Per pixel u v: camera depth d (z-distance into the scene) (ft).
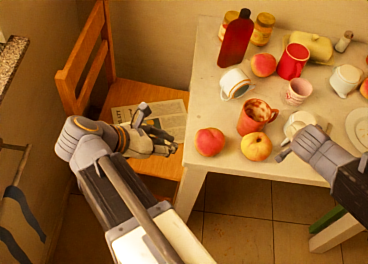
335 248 5.448
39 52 3.430
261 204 5.701
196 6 4.252
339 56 4.225
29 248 2.977
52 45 3.765
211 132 3.106
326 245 5.006
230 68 3.877
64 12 3.983
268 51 4.105
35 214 4.009
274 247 5.340
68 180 5.310
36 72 3.433
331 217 4.908
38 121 3.691
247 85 3.629
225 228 5.408
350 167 1.966
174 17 4.417
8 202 2.559
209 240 5.276
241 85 3.440
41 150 3.916
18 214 2.665
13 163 3.198
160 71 5.258
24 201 2.783
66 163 5.067
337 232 4.638
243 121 3.235
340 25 4.277
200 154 3.241
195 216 5.453
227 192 5.741
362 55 4.294
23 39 2.752
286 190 5.896
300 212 5.709
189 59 5.000
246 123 3.214
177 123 4.520
